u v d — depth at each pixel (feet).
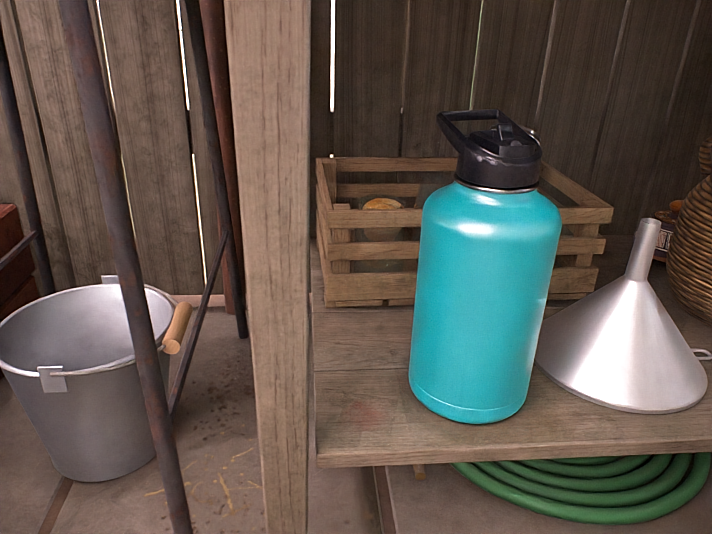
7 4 2.858
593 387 1.904
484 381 1.687
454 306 1.610
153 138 3.214
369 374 2.012
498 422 1.805
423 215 1.651
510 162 1.482
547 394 1.939
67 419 2.142
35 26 2.913
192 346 2.002
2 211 2.965
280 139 1.212
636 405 1.853
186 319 2.364
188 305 2.448
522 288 1.559
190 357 1.951
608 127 3.408
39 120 3.150
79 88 1.221
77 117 3.129
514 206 1.519
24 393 2.099
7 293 2.970
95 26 2.936
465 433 1.756
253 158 1.226
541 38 3.146
